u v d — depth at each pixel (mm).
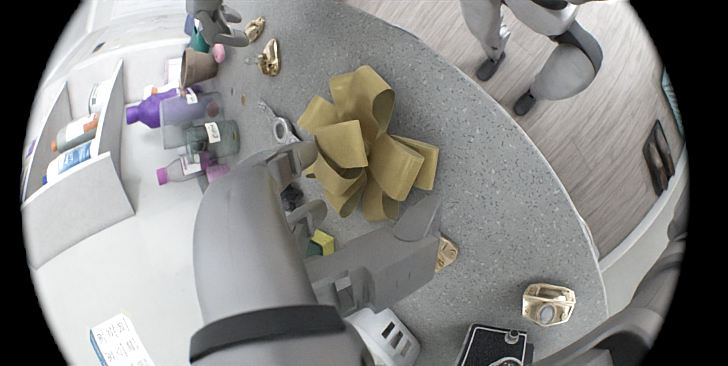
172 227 466
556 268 124
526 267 146
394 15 883
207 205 63
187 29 471
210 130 346
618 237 427
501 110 130
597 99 401
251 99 334
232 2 302
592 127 471
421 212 98
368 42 176
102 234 280
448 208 185
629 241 342
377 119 178
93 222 241
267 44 257
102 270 234
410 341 252
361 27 173
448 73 145
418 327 255
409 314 258
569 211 110
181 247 454
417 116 176
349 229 275
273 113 295
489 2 213
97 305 166
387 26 158
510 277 159
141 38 808
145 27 928
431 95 161
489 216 161
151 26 995
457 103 150
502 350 142
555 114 595
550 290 123
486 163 151
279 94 281
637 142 258
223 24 141
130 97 519
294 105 268
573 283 111
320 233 304
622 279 293
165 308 328
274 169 116
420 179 175
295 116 273
